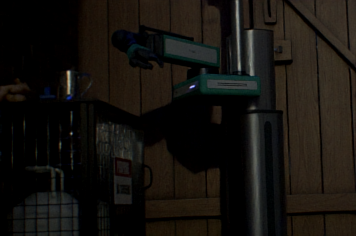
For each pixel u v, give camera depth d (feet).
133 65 10.860
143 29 11.481
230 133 12.748
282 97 14.224
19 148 11.790
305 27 14.334
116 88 14.446
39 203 10.402
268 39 12.678
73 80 10.496
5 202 11.209
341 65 14.217
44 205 10.367
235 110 12.701
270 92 12.587
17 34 11.888
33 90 12.429
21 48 12.015
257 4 14.434
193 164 14.205
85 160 10.098
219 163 14.180
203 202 13.992
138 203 12.495
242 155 12.369
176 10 14.523
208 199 13.991
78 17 14.631
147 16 14.552
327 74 14.216
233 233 12.580
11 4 11.740
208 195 14.133
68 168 13.823
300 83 14.233
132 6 14.588
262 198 12.227
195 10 14.499
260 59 12.576
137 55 10.749
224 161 14.178
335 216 13.943
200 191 14.146
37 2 12.770
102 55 14.526
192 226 14.090
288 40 14.094
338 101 14.152
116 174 11.003
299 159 14.091
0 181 10.177
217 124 14.257
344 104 14.140
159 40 11.592
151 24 14.532
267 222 12.217
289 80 14.252
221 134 14.233
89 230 10.041
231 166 12.692
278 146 12.447
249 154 12.289
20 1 12.074
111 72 14.484
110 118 11.922
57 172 11.090
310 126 14.140
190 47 12.112
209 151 14.215
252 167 12.260
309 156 14.085
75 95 10.478
